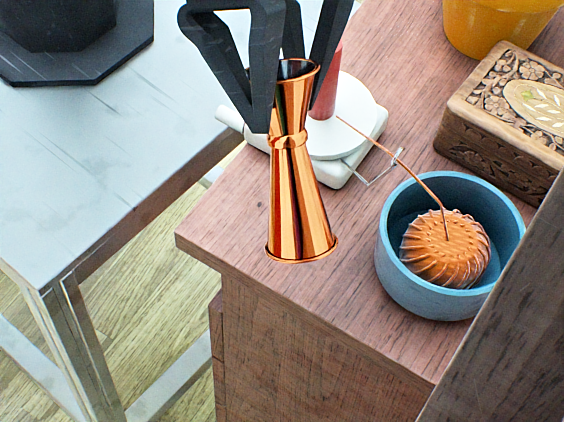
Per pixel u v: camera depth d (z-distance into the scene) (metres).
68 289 0.804
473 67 0.831
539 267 0.222
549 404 0.273
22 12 0.849
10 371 1.435
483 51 0.818
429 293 0.631
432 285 0.626
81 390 0.989
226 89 0.445
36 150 0.839
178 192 0.868
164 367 1.446
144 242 1.574
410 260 0.663
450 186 0.692
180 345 1.467
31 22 0.857
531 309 0.239
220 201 0.742
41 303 0.783
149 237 1.579
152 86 0.886
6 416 1.395
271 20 0.408
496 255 0.700
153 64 0.902
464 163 0.760
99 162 0.834
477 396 0.298
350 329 0.681
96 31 0.898
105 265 1.546
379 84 0.816
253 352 0.876
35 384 1.424
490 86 0.735
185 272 1.543
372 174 0.761
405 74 0.824
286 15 0.486
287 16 0.486
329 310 0.689
